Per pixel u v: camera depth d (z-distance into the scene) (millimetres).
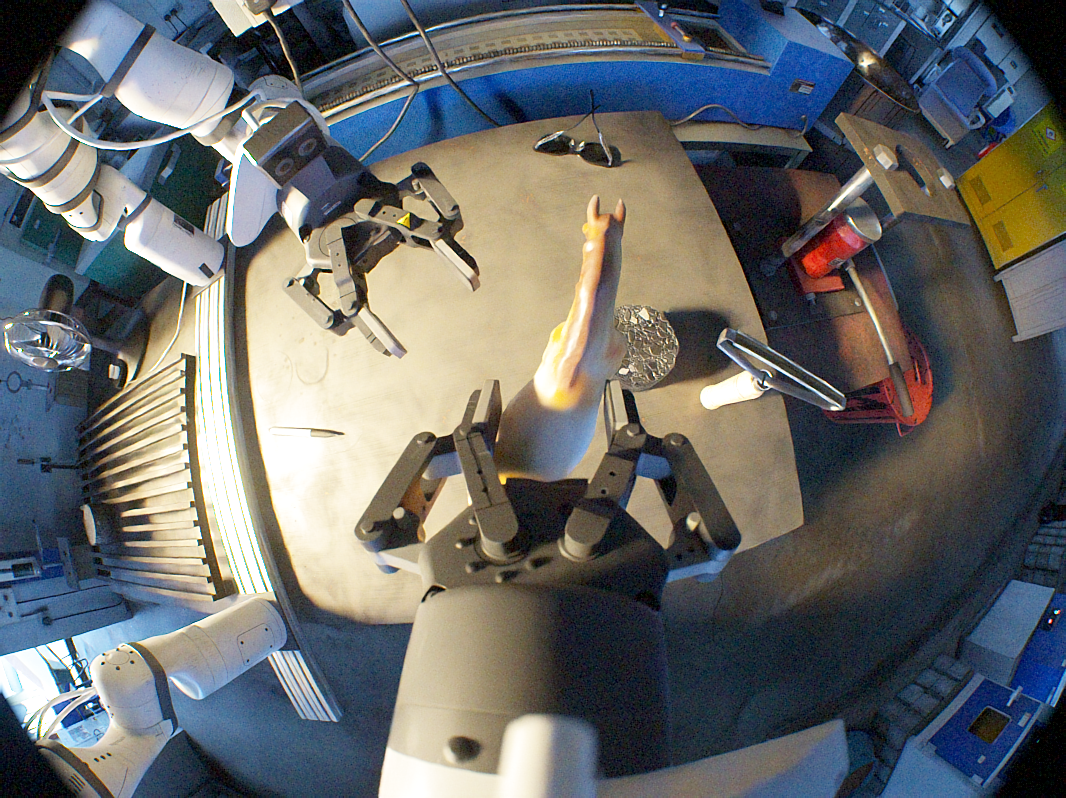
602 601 76
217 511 444
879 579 1113
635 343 411
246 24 189
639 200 501
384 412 480
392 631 1203
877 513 1155
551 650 65
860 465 1188
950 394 1183
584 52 515
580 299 161
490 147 524
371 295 501
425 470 147
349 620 448
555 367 178
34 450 727
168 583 463
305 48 1568
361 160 621
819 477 1196
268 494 474
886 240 1299
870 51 509
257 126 138
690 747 1075
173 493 483
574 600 75
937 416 1178
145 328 523
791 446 450
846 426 1211
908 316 1247
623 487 124
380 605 450
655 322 413
